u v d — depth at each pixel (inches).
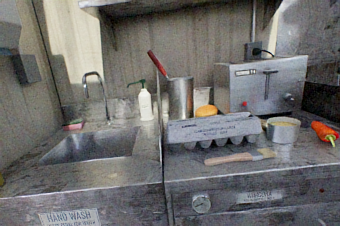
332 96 26.84
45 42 36.84
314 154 19.44
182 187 18.58
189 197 19.52
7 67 27.78
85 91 28.21
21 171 24.00
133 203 20.27
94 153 36.26
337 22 35.49
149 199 20.10
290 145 21.69
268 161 19.31
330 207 19.84
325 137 20.95
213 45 36.87
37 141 32.55
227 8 34.86
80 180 20.40
